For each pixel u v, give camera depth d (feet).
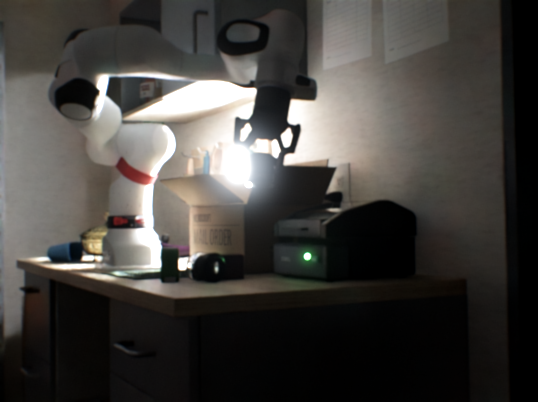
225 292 4.065
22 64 11.500
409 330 4.546
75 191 11.830
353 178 5.949
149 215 6.358
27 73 11.532
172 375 4.059
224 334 3.941
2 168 9.734
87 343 7.081
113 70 5.098
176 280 4.730
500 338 4.541
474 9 4.749
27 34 11.552
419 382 4.570
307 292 4.201
